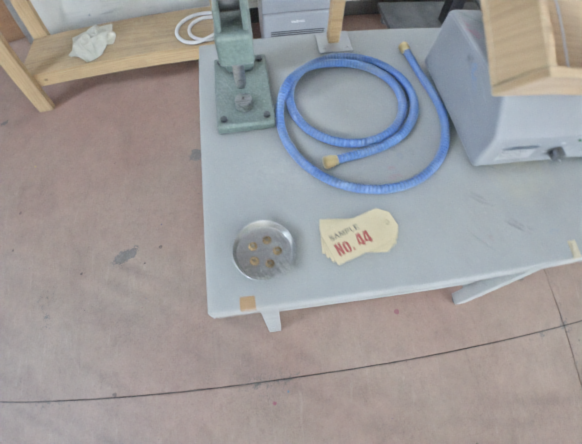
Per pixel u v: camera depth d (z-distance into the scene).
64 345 1.228
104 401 1.149
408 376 1.176
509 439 1.075
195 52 1.596
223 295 0.498
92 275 1.340
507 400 1.129
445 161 0.589
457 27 0.535
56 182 1.524
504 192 0.563
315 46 0.712
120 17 1.781
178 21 1.648
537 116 0.480
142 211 1.454
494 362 1.185
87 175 1.536
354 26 1.938
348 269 0.511
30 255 1.377
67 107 1.717
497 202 0.555
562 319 1.239
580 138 0.514
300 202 0.559
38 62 1.566
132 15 1.785
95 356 1.213
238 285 0.504
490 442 1.075
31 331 1.247
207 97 0.655
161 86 1.755
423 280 0.503
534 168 0.583
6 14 1.800
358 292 0.497
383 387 1.164
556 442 1.055
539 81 0.318
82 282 1.329
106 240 1.402
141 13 1.785
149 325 1.260
